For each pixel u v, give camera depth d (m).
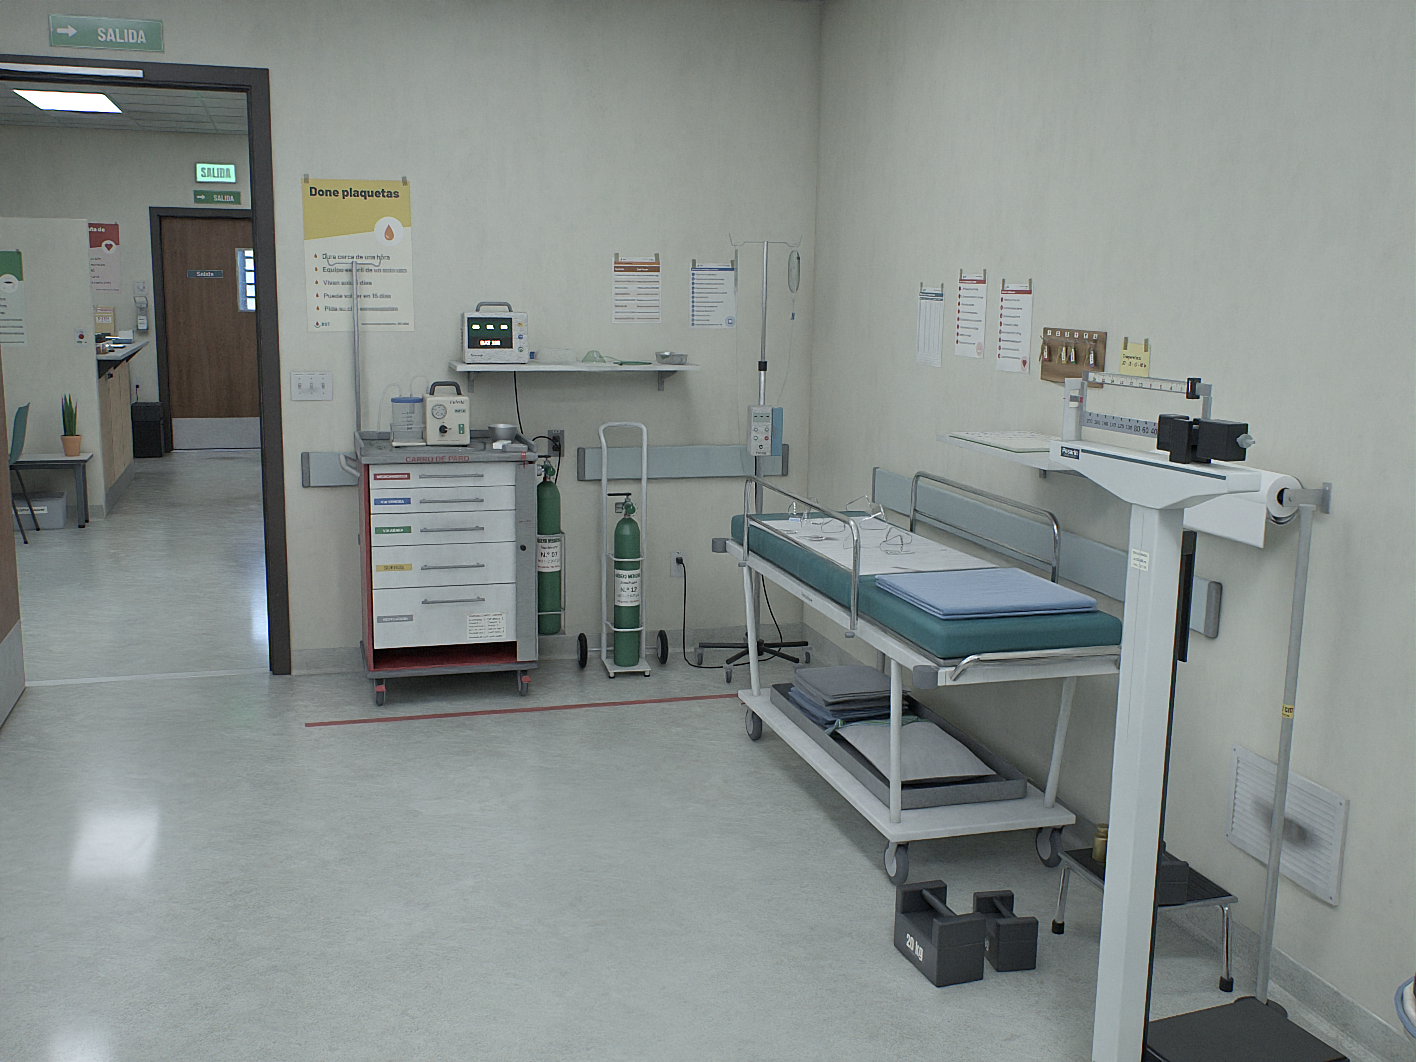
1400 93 2.938
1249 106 3.397
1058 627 3.677
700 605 6.376
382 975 3.403
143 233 12.457
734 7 5.942
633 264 6.013
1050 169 4.288
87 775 4.699
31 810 4.390
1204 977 3.464
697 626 6.390
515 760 4.915
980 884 3.974
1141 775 2.693
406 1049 3.082
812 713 4.856
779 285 6.213
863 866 4.082
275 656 5.873
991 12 4.608
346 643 5.959
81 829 4.250
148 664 6.017
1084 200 4.112
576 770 4.827
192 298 12.763
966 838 4.299
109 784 4.621
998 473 4.671
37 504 8.971
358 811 4.429
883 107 5.460
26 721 5.241
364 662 5.583
